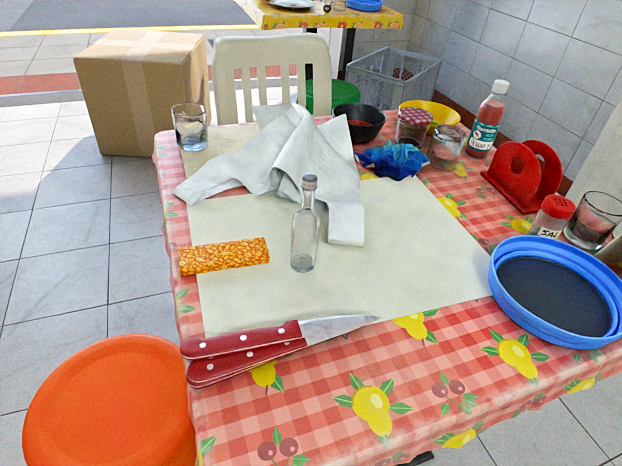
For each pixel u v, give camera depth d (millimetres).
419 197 699
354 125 786
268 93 2950
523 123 2306
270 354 418
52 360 1203
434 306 509
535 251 588
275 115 716
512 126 2385
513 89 2331
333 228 567
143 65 1825
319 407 397
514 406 443
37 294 1390
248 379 415
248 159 716
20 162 2023
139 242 1632
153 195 1885
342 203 612
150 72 1845
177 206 631
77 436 635
